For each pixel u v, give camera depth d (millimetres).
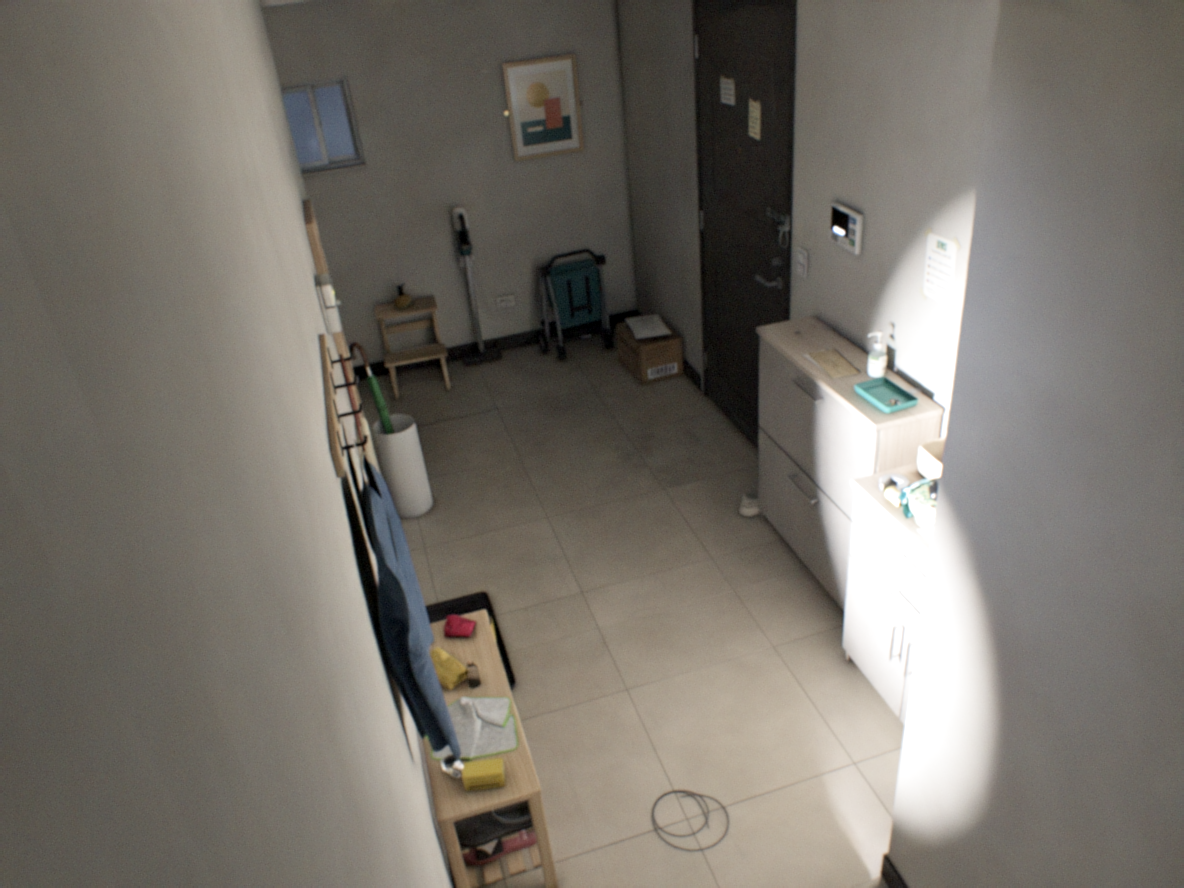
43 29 496
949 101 2648
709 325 4964
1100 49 1269
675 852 2767
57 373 401
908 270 3047
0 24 426
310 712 871
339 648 1234
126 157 632
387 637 1969
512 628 3705
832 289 3573
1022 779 1857
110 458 448
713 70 4168
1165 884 1514
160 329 619
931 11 2631
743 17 3765
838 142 3284
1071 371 1470
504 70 5206
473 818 2563
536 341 6101
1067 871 1774
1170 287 1249
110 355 488
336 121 5167
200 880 432
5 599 302
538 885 2711
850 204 3303
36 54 473
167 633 475
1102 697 1569
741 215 4229
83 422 421
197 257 830
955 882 2229
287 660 813
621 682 3396
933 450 2961
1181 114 1170
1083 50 1298
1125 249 1309
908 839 2431
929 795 2262
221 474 714
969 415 1761
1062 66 1342
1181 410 1277
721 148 4282
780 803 2883
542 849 2587
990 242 1589
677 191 4970
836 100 3232
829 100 3277
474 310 5744
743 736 3127
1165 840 1492
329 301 2855
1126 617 1472
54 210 448
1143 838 1543
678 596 3785
